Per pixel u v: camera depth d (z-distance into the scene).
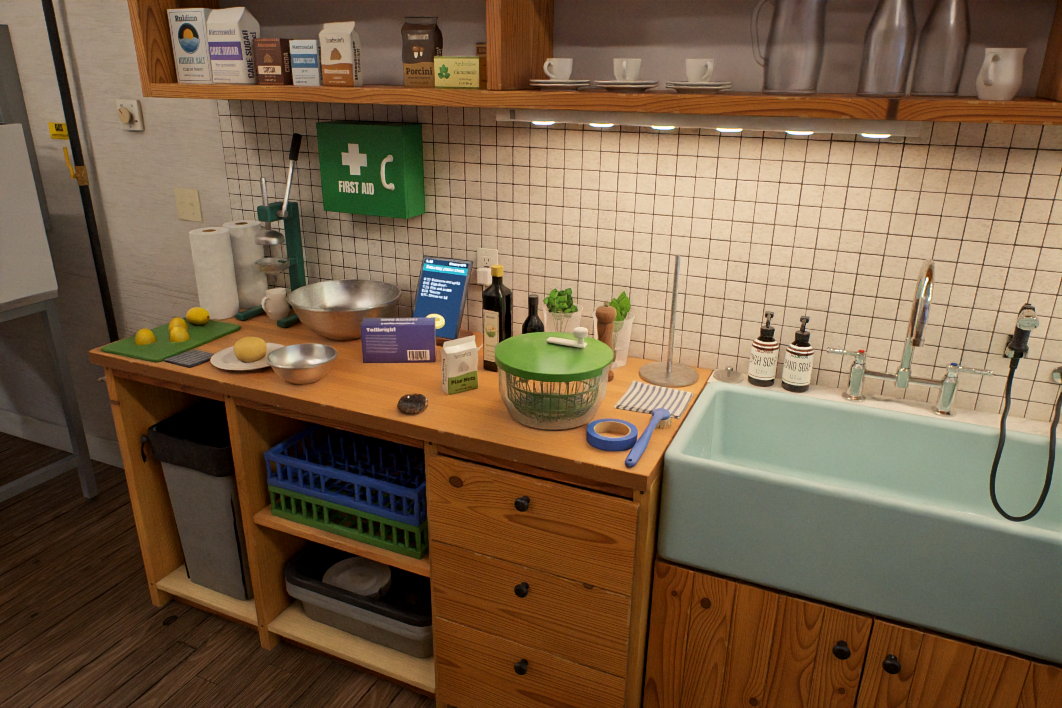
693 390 1.940
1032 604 1.365
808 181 1.820
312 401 1.864
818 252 1.863
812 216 1.841
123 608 2.510
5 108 2.824
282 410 1.961
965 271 1.742
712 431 1.952
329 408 1.846
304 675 2.239
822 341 1.928
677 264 1.912
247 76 2.110
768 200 1.872
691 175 1.931
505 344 1.782
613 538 1.631
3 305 2.661
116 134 2.737
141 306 2.986
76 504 3.100
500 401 1.868
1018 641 1.398
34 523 2.970
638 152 1.968
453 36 2.072
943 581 1.420
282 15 2.278
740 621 1.646
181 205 2.709
